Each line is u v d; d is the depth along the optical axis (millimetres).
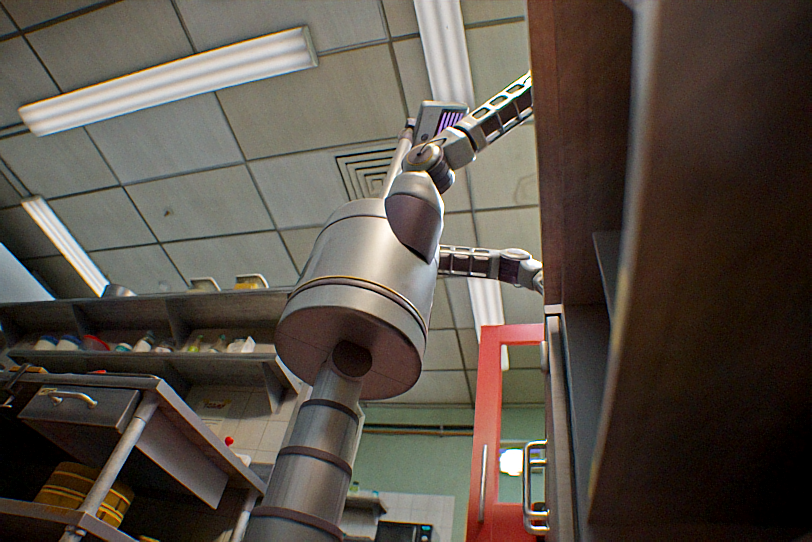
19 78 2927
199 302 2453
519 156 2862
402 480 4477
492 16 2317
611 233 557
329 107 2817
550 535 807
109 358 2208
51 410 1281
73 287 4555
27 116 3053
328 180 3196
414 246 1138
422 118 1799
